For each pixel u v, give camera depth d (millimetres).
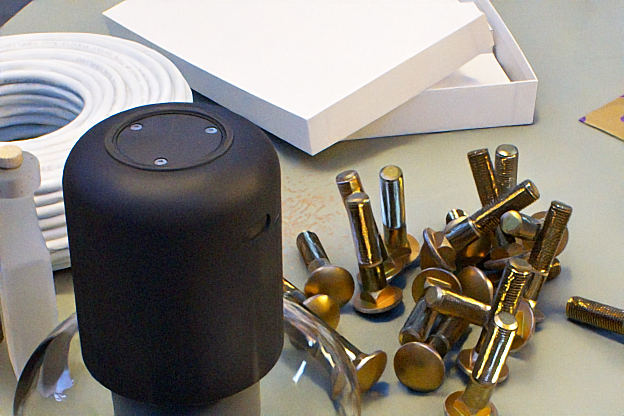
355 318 691
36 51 768
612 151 815
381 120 811
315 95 777
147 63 758
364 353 671
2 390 645
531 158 806
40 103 769
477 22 805
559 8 955
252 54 817
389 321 690
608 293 712
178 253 472
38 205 676
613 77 882
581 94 864
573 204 771
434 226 752
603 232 752
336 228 748
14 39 779
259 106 791
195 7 866
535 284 680
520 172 794
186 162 474
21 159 588
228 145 481
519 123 832
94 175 472
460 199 772
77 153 483
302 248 717
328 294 685
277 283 511
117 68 754
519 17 942
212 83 818
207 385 508
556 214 670
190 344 495
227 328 497
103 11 937
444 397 649
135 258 474
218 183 470
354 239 675
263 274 498
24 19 928
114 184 468
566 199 775
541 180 789
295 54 809
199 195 466
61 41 775
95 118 714
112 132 487
